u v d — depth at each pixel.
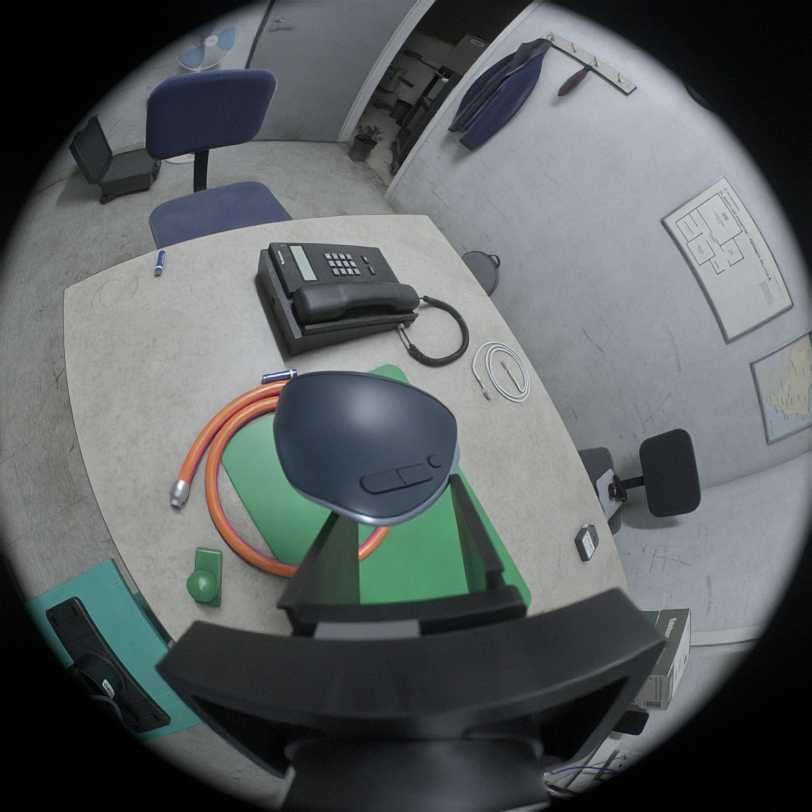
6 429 0.403
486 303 0.598
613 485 1.036
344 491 0.094
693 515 0.906
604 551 0.540
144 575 0.194
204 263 0.334
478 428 0.465
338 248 0.403
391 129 2.539
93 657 0.107
